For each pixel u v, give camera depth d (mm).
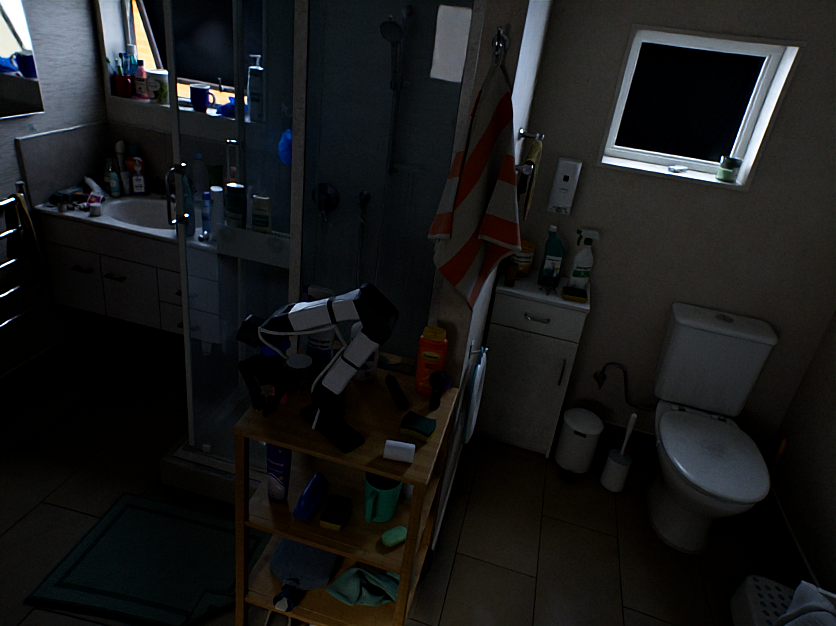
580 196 2509
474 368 1979
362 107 2594
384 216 2769
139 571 2024
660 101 2432
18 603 1931
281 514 1707
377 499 1673
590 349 2771
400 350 3040
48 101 2610
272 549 1960
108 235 2617
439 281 1766
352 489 1818
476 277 1617
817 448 2357
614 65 2285
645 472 2753
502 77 1417
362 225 2786
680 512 2315
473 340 1945
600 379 2769
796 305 2461
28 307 2600
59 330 2947
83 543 2096
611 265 2591
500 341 2557
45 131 2626
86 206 2674
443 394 1766
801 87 2165
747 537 2491
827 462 2279
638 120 2481
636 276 2582
